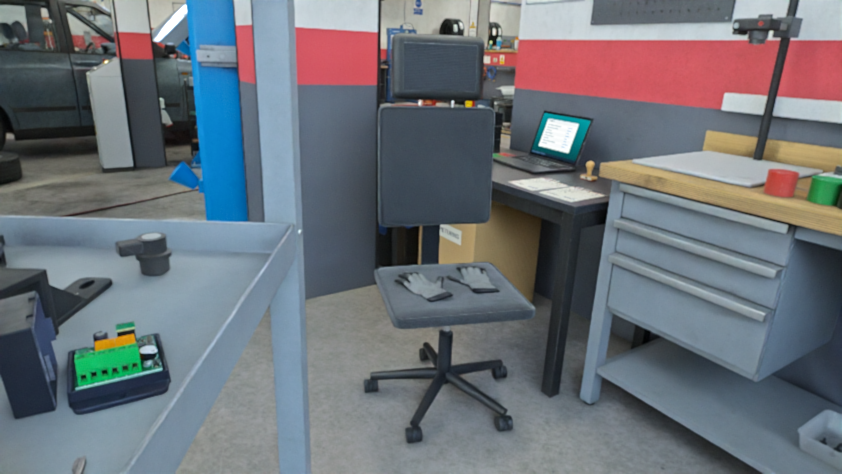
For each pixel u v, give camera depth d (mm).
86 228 520
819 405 1779
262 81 485
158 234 470
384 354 2298
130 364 311
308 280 2745
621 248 1780
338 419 1882
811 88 1748
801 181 1587
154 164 5609
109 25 10260
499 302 1746
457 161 1977
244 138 2612
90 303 416
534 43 2706
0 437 273
